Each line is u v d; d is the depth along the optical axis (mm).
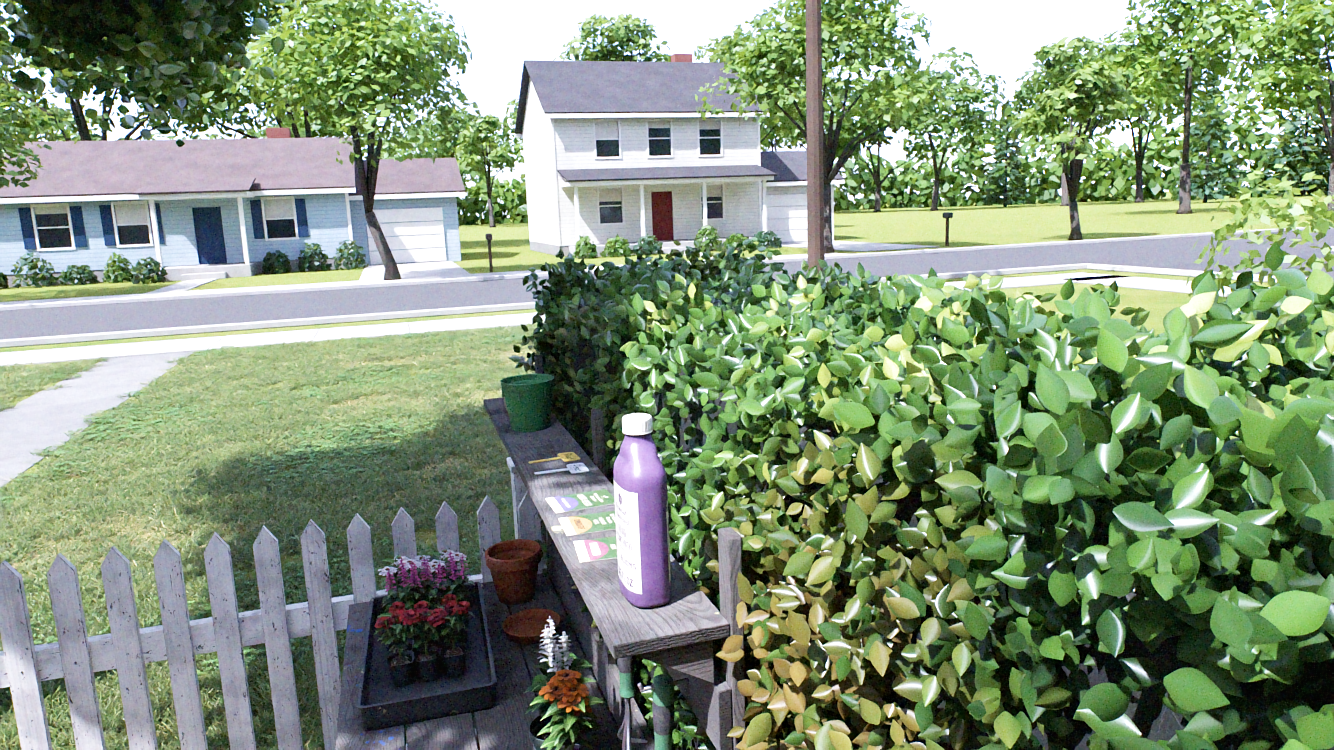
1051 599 636
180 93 4968
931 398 851
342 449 7119
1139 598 544
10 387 10525
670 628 1065
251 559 4913
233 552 4989
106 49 4195
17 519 5619
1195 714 536
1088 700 558
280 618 2476
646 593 1111
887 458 848
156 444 7488
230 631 2440
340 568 4668
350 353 12164
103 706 3430
